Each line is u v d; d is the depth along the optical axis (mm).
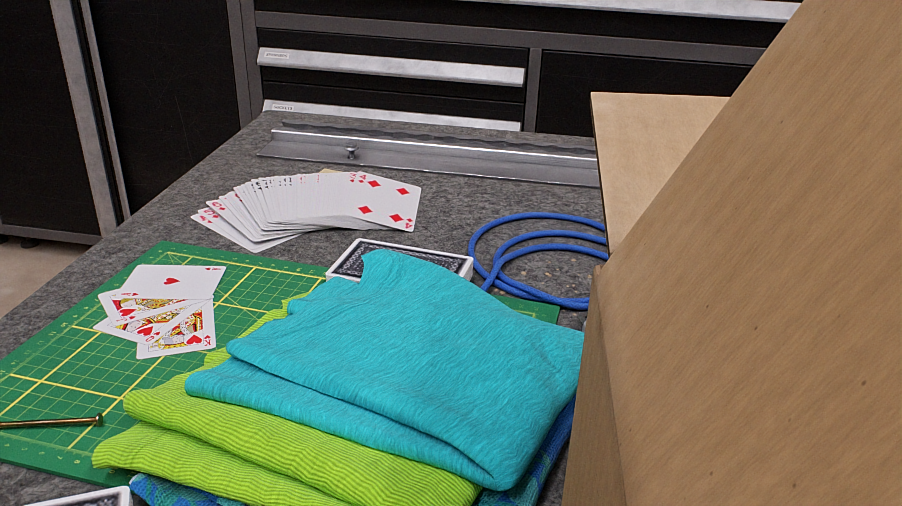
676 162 242
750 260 131
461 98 1704
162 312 477
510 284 518
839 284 105
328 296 464
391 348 392
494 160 729
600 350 177
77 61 1811
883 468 83
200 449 349
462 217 622
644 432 136
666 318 150
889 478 82
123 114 1873
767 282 122
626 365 156
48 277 2041
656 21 1553
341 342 396
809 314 108
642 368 149
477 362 378
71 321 466
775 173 137
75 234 2075
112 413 394
